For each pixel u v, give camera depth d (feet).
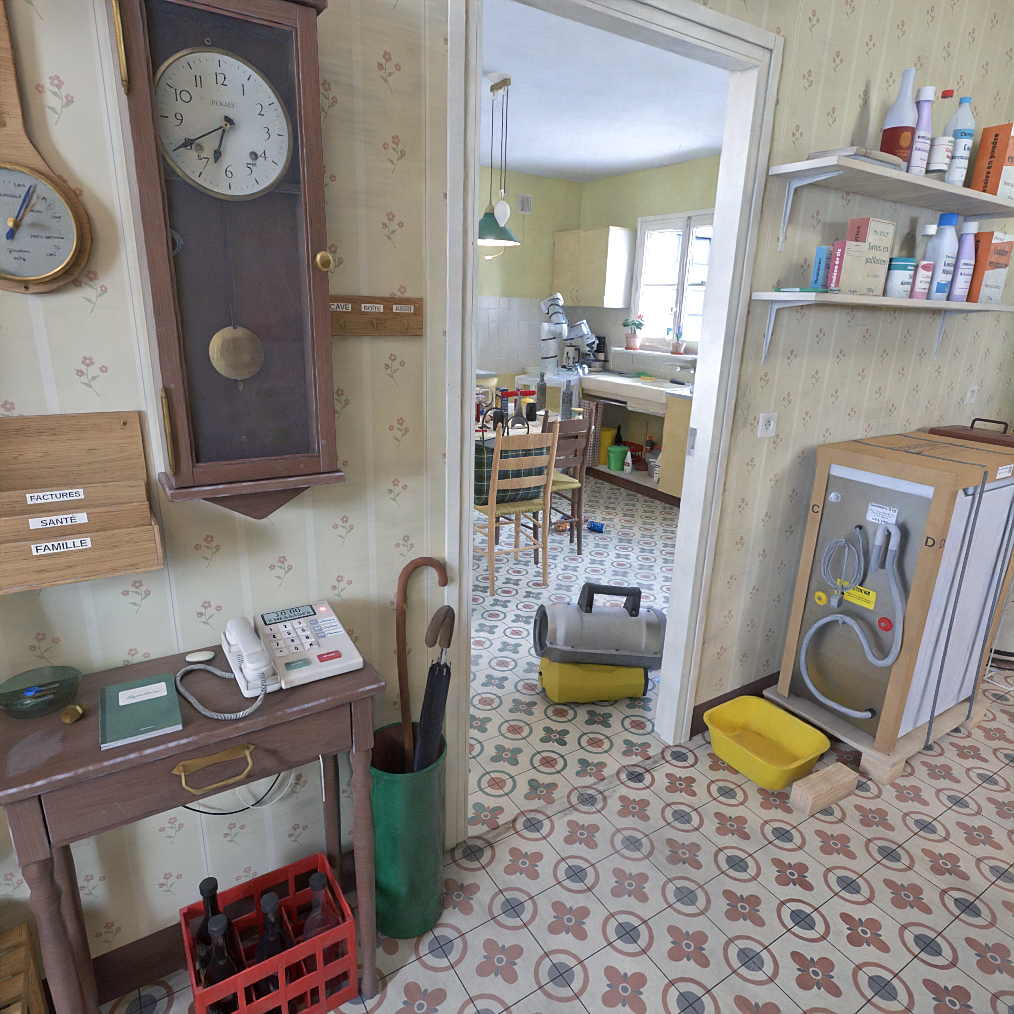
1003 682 8.989
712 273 6.152
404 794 4.650
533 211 19.623
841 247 5.925
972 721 7.849
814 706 7.748
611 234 18.174
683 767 7.095
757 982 4.842
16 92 3.020
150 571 3.948
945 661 7.167
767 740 7.572
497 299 19.767
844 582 7.099
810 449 7.330
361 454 4.474
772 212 5.992
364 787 4.070
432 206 4.277
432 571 5.043
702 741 7.535
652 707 8.146
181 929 4.708
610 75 10.851
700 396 6.467
